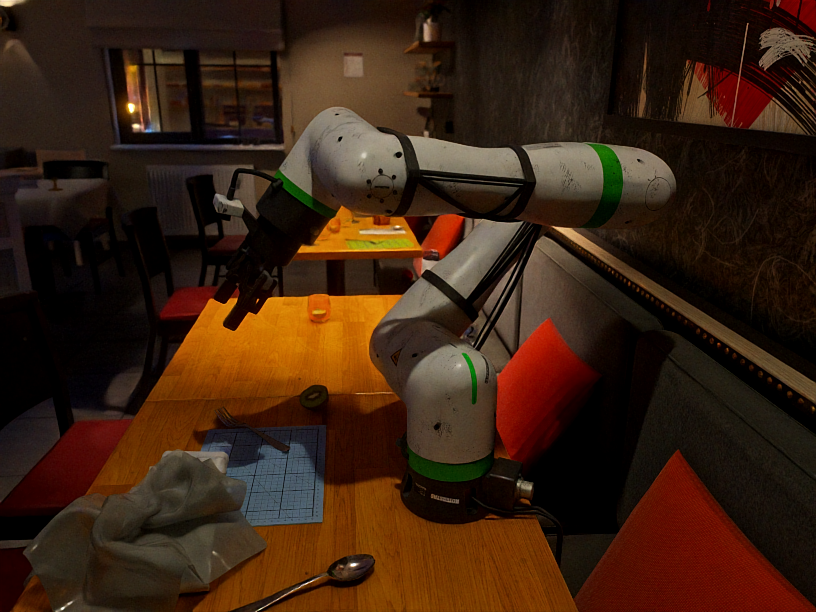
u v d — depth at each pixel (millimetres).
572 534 1459
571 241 1915
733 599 853
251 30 5326
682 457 1102
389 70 5616
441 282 1124
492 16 3286
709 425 1047
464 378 940
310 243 981
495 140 3272
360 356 1613
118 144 5660
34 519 1543
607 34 1861
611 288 1560
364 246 2709
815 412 930
